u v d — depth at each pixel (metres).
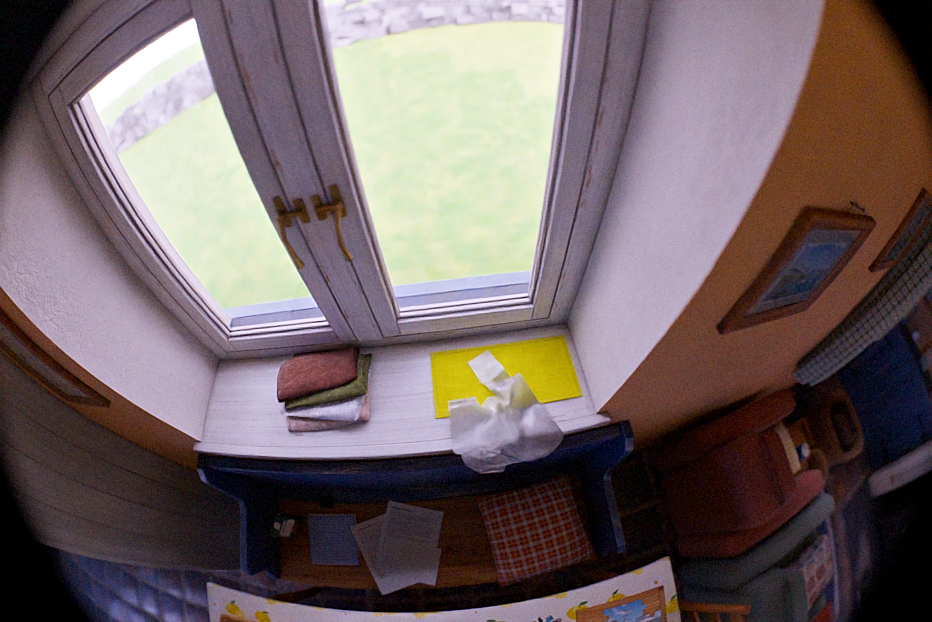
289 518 0.923
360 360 0.734
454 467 0.763
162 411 0.507
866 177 0.202
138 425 0.539
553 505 0.976
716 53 0.214
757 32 0.153
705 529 0.927
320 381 0.671
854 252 0.308
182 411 0.577
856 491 1.010
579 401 0.704
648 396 0.672
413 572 0.915
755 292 0.348
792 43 0.123
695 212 0.324
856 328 0.615
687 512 1.065
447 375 0.750
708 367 0.608
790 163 0.199
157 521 0.671
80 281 0.314
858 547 0.711
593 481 0.999
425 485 1.124
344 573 0.894
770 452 0.774
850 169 0.196
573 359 0.772
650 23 0.291
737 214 0.257
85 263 0.327
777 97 0.166
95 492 0.441
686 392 0.737
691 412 1.020
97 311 0.357
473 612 0.628
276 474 0.750
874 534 0.687
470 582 0.895
